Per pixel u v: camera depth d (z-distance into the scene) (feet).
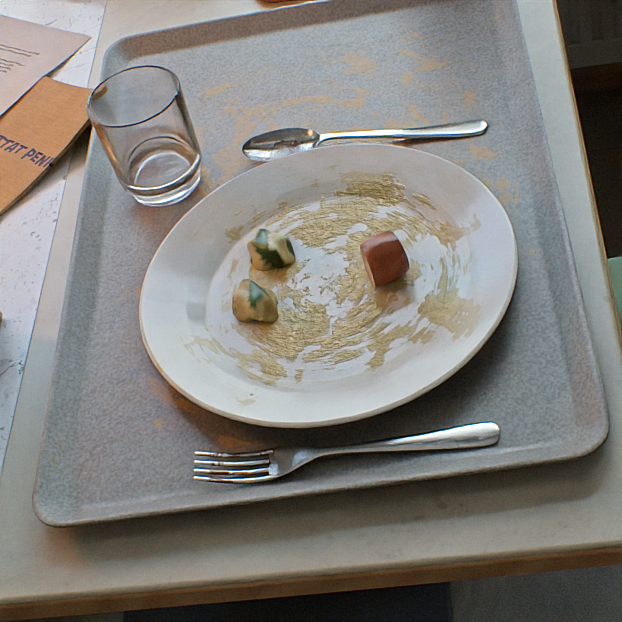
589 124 6.860
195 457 2.725
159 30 3.788
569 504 2.484
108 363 2.964
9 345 3.097
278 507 2.619
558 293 2.813
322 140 3.287
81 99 3.633
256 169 3.217
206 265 3.066
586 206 3.021
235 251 3.094
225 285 3.022
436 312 2.830
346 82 3.500
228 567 2.546
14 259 3.308
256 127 3.446
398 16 3.660
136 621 5.275
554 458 2.490
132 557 2.608
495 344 2.768
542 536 2.449
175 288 3.011
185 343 2.886
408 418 2.681
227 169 3.351
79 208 3.302
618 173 6.562
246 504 2.640
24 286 3.230
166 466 2.725
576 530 2.442
